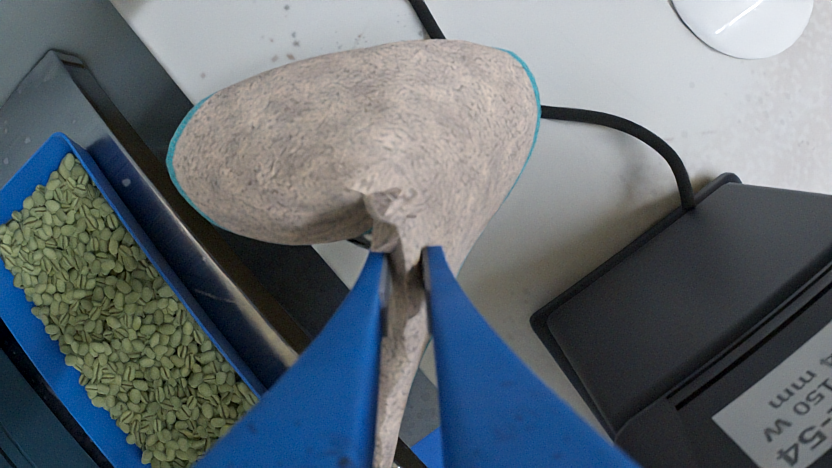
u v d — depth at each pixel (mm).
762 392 133
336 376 86
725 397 143
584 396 306
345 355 93
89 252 353
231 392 362
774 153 307
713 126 307
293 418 75
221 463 66
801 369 129
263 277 1005
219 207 195
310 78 185
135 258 355
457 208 169
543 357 326
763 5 291
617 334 224
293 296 1007
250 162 168
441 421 87
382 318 124
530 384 81
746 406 133
